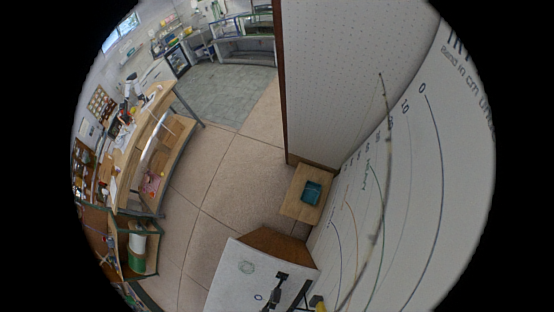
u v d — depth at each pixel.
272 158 1.519
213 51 2.238
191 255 1.127
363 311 0.117
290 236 1.226
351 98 0.458
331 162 1.035
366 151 0.570
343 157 0.891
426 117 0.187
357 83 0.386
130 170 0.725
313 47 0.340
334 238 0.546
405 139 0.277
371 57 0.273
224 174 1.477
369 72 0.324
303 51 0.359
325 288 0.338
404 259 0.132
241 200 1.371
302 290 0.424
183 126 1.474
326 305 0.249
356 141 0.680
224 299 0.397
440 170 0.128
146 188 1.227
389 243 0.203
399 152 0.297
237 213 1.324
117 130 1.330
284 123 0.809
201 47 2.091
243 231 1.256
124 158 0.661
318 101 0.551
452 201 0.079
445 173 0.112
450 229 0.062
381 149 0.421
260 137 1.618
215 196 1.392
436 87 0.134
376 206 0.336
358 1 0.129
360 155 0.638
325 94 0.500
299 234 1.229
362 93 0.412
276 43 0.356
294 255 0.662
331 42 0.292
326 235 0.674
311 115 0.654
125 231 0.562
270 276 0.463
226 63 2.296
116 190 0.549
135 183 1.467
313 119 0.675
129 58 0.884
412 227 0.158
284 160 1.505
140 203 1.215
